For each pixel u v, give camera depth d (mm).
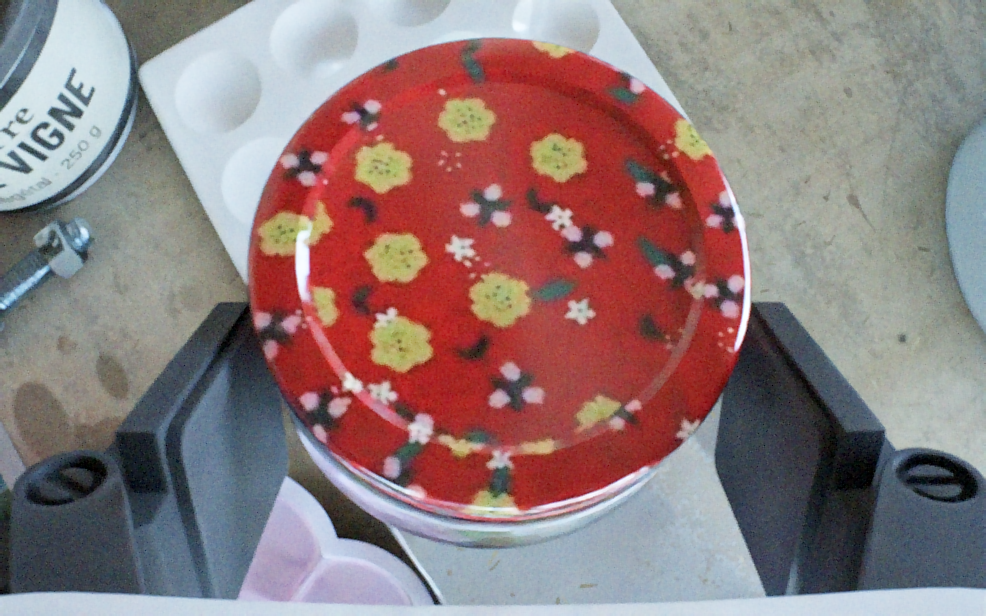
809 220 292
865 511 81
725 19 298
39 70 198
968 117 305
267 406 115
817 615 51
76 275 265
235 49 270
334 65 274
